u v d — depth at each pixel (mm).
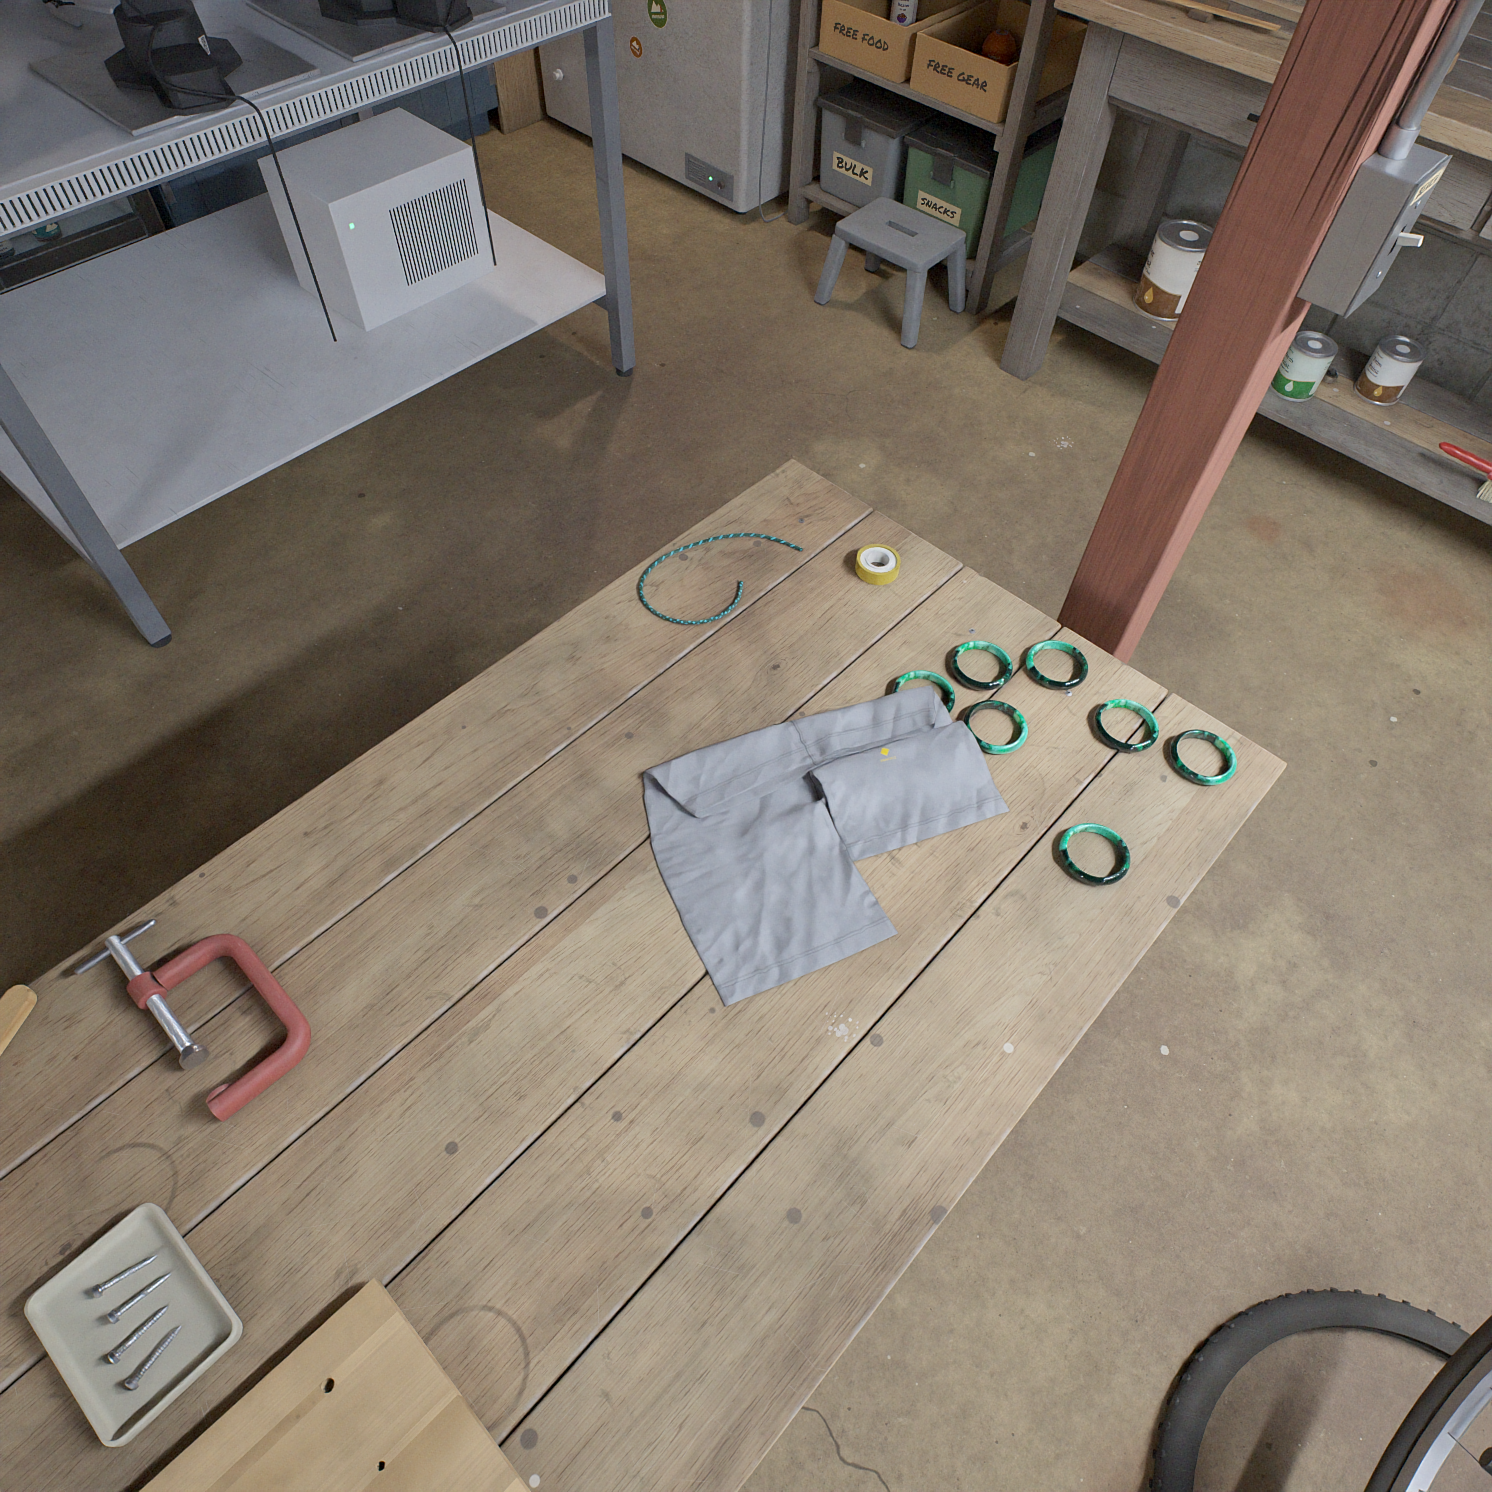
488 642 2212
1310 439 2721
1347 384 2565
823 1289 773
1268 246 894
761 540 1244
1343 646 2291
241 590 2275
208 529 2383
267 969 889
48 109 1651
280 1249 776
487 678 1105
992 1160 1621
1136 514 1152
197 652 2168
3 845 1886
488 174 3397
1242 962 1835
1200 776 1047
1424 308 2630
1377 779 2080
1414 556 2470
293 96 1714
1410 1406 1446
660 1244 787
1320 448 2701
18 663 2135
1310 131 822
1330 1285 1533
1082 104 2286
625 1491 698
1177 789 1051
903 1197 813
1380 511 2562
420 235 2418
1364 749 2124
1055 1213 1579
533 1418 720
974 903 967
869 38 2729
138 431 2218
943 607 1190
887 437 2666
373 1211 794
